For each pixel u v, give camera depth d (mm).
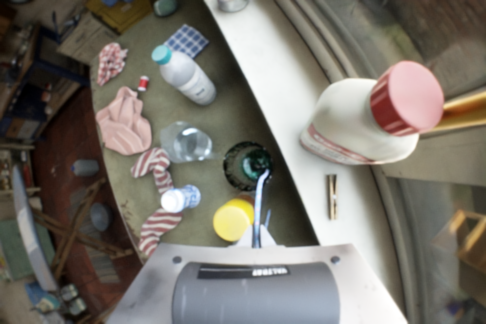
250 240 150
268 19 308
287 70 302
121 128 524
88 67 1763
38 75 1425
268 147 504
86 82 1568
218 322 57
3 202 1389
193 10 553
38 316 1159
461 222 1054
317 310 58
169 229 544
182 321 58
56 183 1828
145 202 562
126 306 65
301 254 109
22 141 1766
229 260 106
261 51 309
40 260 745
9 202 1492
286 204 494
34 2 713
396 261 264
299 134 297
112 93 598
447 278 1009
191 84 397
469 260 807
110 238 1639
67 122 1800
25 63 855
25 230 781
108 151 592
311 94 295
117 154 584
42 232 1676
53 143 1856
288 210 493
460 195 1115
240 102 518
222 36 532
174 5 533
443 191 1154
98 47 1393
